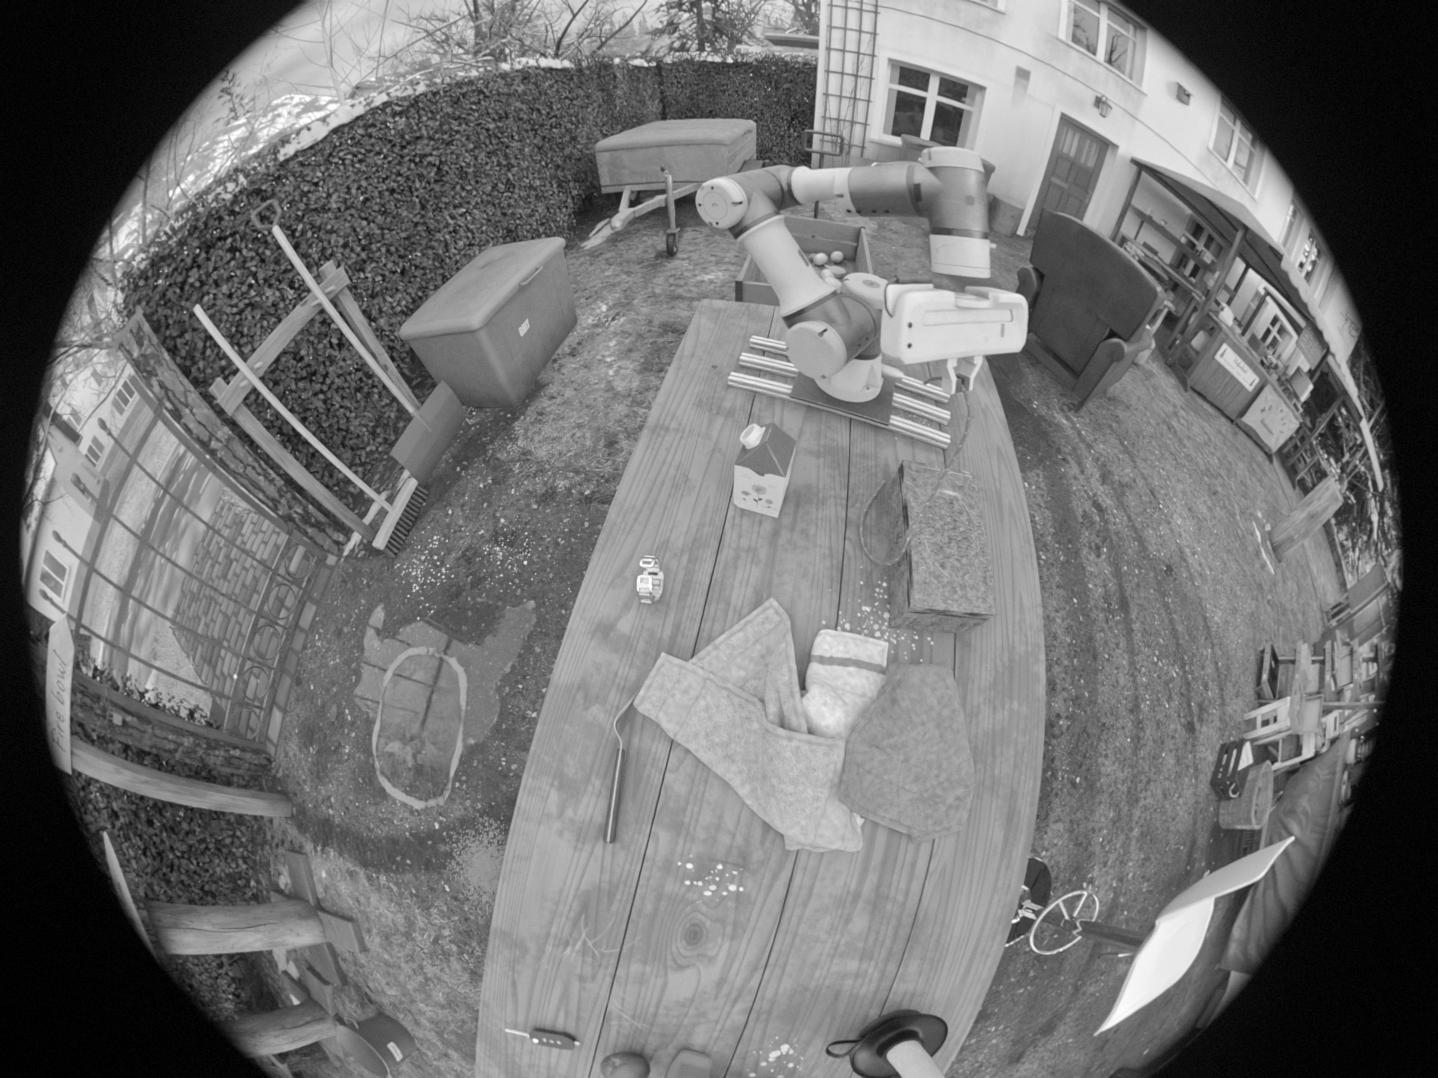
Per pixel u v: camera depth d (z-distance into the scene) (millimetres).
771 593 566
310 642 1300
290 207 709
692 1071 226
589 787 456
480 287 1429
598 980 329
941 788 417
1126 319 1148
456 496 1602
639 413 1759
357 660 1273
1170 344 2194
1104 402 1864
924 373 772
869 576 572
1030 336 2134
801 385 711
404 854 951
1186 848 675
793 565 584
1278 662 812
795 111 3044
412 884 900
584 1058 253
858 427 699
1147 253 2142
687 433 698
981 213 255
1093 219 2611
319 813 966
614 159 2171
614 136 2087
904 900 370
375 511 1588
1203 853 611
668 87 2861
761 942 359
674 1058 263
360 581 1432
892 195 292
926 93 2274
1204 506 1498
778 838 423
